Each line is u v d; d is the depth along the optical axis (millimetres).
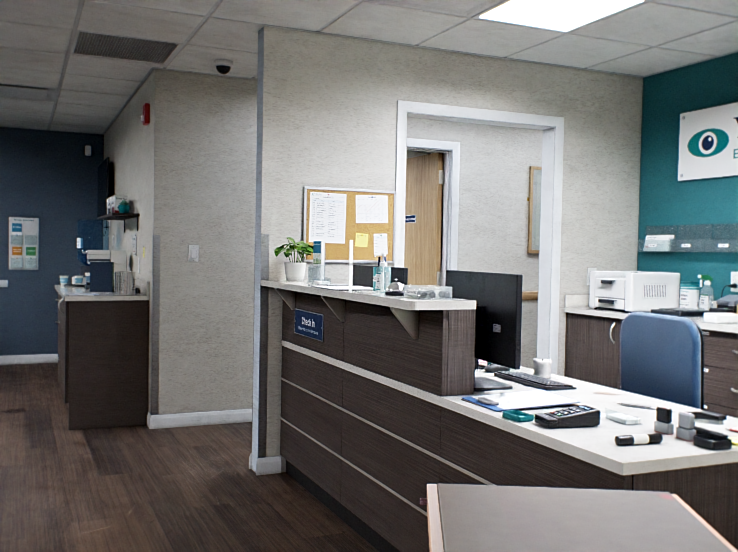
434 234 6398
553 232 5061
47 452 4728
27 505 3760
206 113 5466
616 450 2013
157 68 5313
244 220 5601
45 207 8285
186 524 3537
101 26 4346
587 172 5162
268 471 4348
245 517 3643
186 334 5467
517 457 2301
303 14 4047
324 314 3757
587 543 1273
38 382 7140
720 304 4423
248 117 5586
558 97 5048
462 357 2745
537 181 6579
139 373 5474
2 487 4033
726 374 3973
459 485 1575
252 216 5624
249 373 5658
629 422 2316
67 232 8380
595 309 4957
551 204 5066
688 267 4948
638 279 4727
